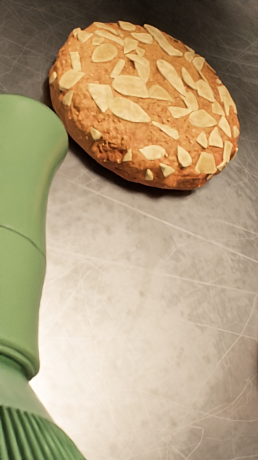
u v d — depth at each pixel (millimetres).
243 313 139
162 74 142
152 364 119
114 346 116
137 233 134
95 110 127
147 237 135
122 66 135
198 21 198
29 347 73
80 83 128
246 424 123
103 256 126
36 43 148
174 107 138
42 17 155
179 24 190
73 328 114
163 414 114
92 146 130
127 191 138
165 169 131
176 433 113
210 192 153
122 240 131
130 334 120
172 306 129
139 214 137
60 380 107
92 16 167
